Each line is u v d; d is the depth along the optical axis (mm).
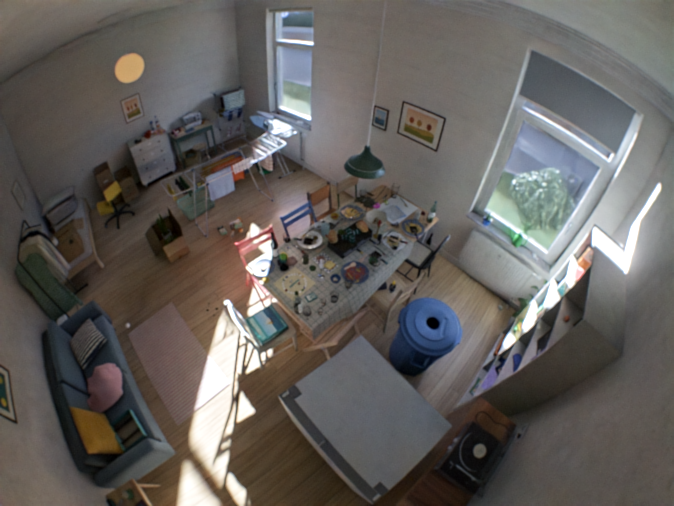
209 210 4292
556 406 1320
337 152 4390
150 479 1767
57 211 3249
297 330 3058
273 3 3324
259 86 4848
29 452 732
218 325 3013
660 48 329
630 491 303
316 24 3135
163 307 3083
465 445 1483
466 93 2436
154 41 3330
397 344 2570
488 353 2936
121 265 3441
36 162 2781
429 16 2138
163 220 3584
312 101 4124
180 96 4480
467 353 2941
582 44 1215
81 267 3053
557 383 1368
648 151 1243
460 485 1314
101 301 3009
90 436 1324
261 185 4779
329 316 2365
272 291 2485
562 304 1595
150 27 3077
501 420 1678
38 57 1545
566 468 776
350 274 2649
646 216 1253
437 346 2220
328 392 1688
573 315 1532
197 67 4329
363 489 1283
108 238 3776
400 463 1391
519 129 2315
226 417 2354
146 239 3807
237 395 2518
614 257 1421
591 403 966
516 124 2310
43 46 1165
